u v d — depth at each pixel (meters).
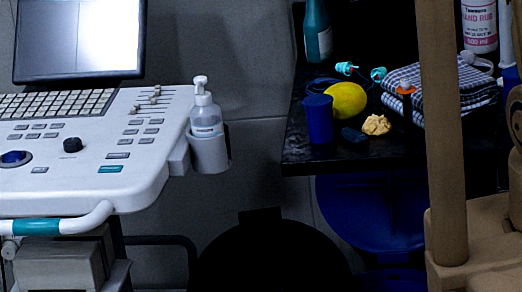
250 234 2.561
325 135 2.432
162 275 3.201
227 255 2.578
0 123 2.551
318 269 2.584
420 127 2.421
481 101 2.436
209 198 3.084
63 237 2.617
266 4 2.849
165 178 2.302
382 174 2.923
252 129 2.987
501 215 2.039
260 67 2.916
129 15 2.637
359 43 2.827
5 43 3.001
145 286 3.223
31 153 2.394
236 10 2.867
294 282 2.601
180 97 2.522
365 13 2.794
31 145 2.435
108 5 2.656
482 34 2.667
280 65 2.906
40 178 2.304
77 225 2.175
